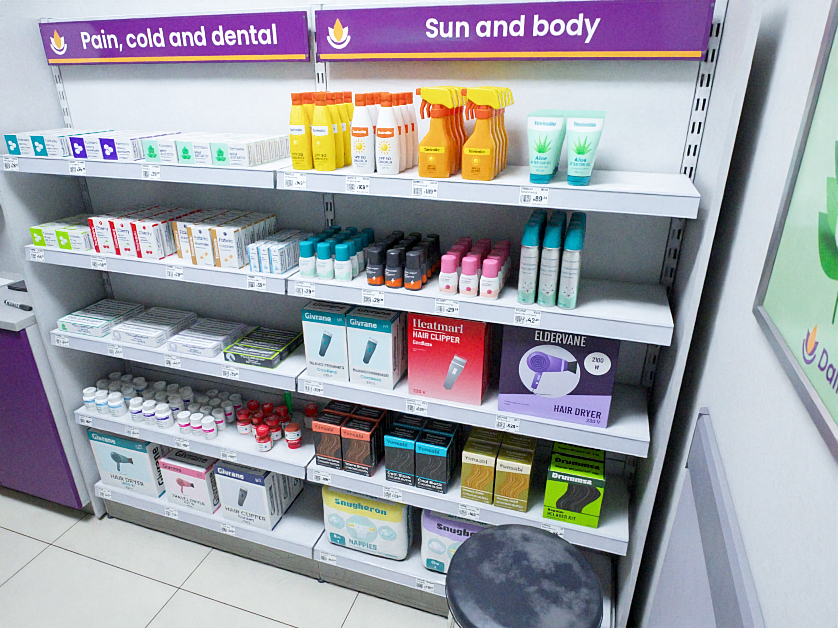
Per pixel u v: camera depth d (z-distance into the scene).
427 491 1.590
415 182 1.223
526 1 1.251
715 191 1.036
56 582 1.901
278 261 1.449
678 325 1.239
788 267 0.758
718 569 0.840
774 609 0.662
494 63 1.323
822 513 0.575
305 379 1.549
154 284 1.955
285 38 1.425
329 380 1.544
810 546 0.592
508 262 1.431
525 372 1.340
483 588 1.126
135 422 1.901
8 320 1.771
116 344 1.746
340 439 1.626
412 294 1.335
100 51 1.615
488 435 1.573
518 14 1.235
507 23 1.249
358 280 1.425
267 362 1.596
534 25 1.234
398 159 1.257
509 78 1.326
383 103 1.208
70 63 1.666
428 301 1.329
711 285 1.250
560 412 1.354
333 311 1.465
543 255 1.225
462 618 1.081
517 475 1.469
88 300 1.983
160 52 1.555
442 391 1.442
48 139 1.537
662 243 1.361
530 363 1.327
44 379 1.880
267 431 1.740
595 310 1.246
